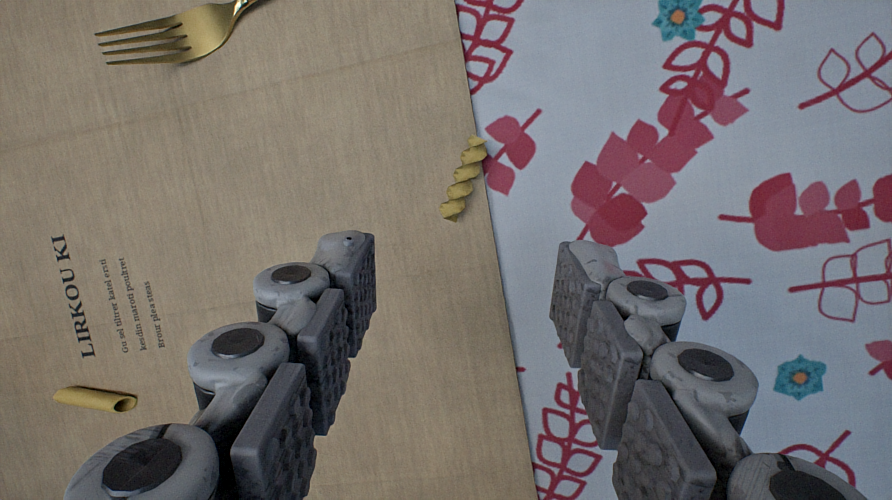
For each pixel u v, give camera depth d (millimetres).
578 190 213
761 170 200
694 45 198
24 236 263
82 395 260
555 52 208
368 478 247
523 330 226
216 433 63
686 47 199
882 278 198
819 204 198
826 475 56
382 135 222
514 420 229
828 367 206
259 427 61
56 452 279
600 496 230
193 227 245
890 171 192
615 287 97
